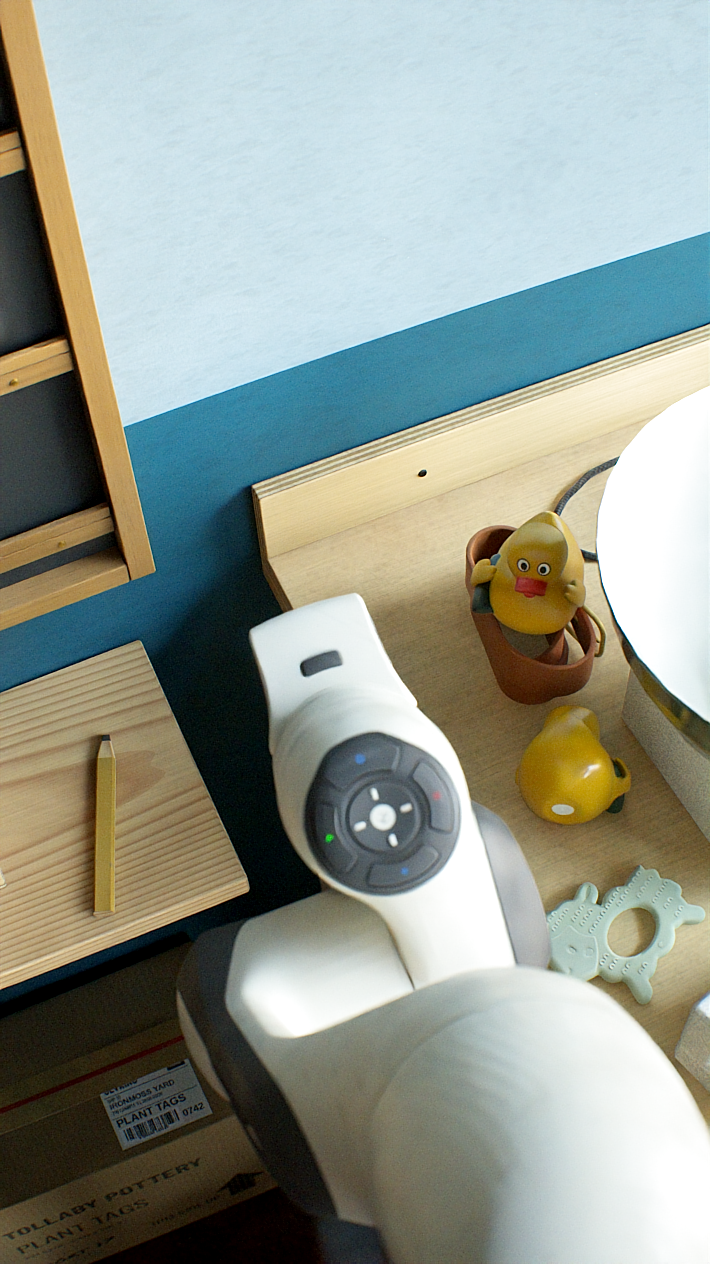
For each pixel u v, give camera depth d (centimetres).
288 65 87.9
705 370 124.2
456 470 120.7
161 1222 170.9
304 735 71.9
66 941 108.0
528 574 100.6
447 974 70.1
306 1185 54.3
